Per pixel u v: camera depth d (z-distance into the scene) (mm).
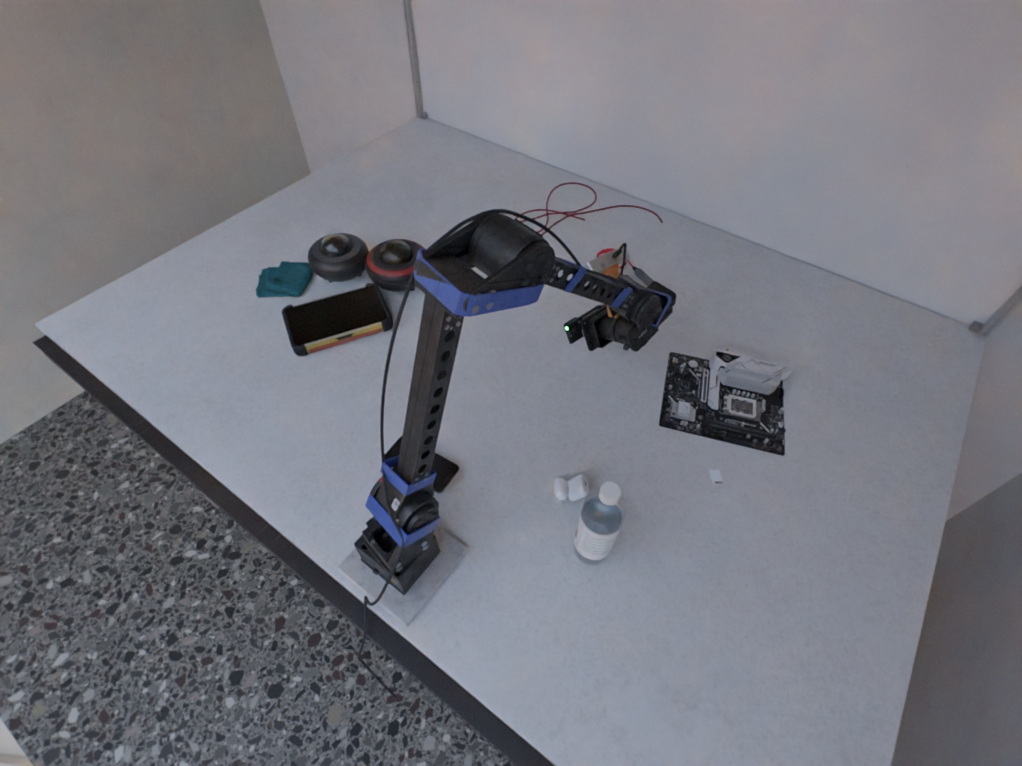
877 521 949
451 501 956
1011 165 1041
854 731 750
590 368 1158
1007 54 949
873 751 736
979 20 943
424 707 1550
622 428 1062
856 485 993
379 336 1204
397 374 1136
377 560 807
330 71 2088
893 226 1227
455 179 1615
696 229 1482
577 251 1410
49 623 1669
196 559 1804
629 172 1534
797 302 1303
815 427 1073
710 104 1291
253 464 994
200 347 1172
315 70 2136
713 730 747
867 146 1159
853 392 1131
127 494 1946
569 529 928
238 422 1052
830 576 886
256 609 1708
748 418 1071
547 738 737
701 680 786
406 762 1468
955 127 1053
